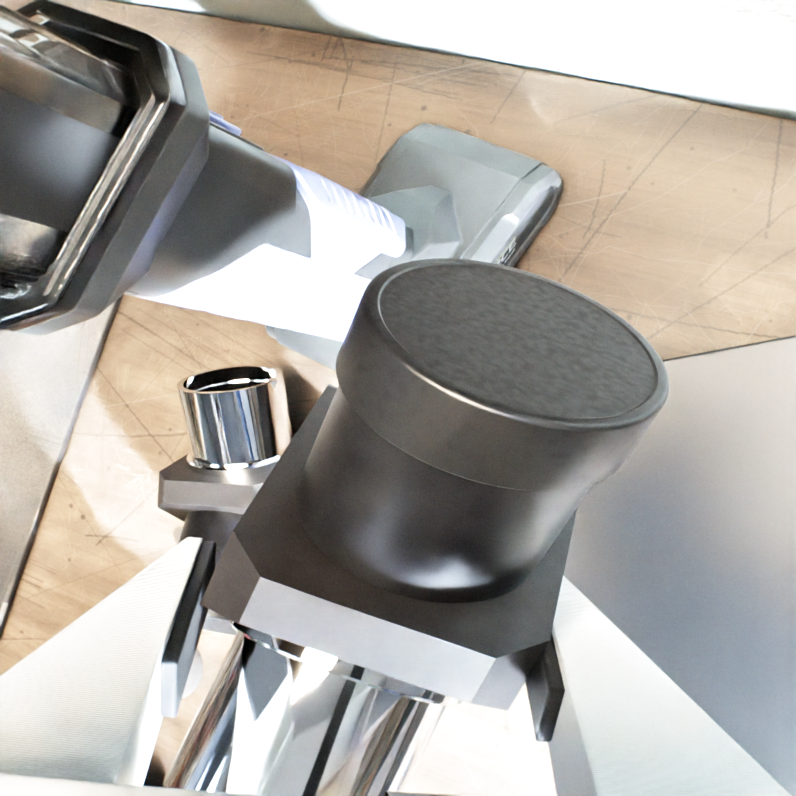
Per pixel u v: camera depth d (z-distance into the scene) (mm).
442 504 123
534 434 113
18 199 162
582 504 282
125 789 77
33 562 395
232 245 217
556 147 334
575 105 333
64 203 170
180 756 144
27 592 396
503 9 290
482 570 131
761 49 261
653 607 274
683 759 116
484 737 329
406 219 300
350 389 123
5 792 75
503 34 314
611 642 139
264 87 374
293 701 137
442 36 334
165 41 391
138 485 381
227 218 210
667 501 275
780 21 192
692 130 320
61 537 391
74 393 389
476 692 131
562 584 153
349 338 125
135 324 386
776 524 264
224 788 135
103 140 170
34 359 397
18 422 397
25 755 106
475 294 132
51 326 182
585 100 332
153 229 184
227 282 224
